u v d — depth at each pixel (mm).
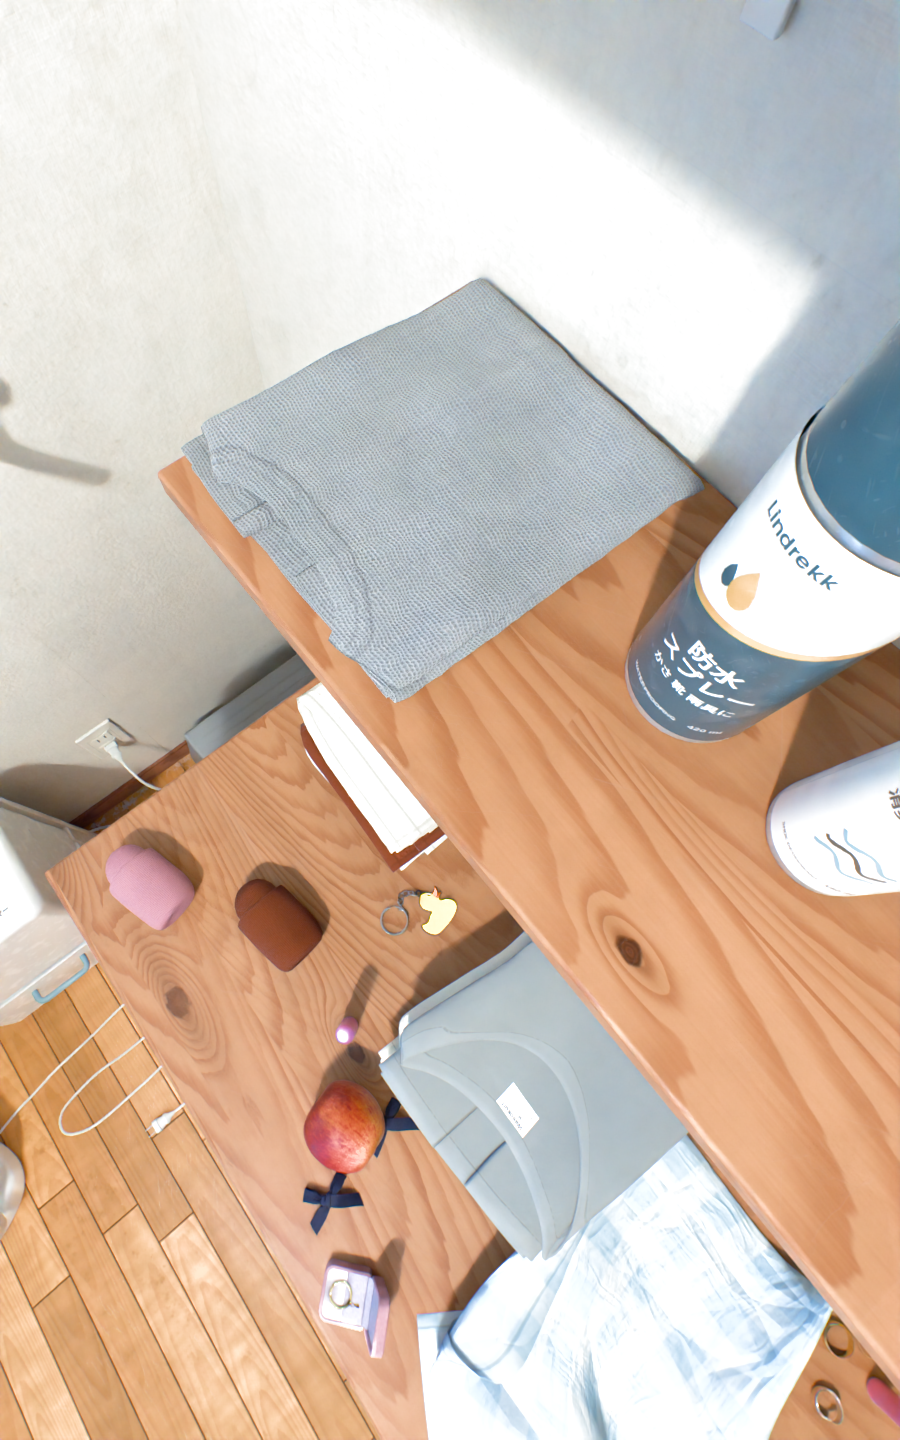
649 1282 617
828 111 245
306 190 534
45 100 521
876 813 245
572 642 352
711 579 250
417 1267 626
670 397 373
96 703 1210
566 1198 571
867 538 183
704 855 316
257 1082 678
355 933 723
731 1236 629
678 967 300
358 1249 631
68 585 936
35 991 1277
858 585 195
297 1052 686
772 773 328
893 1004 294
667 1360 591
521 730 337
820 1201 271
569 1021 626
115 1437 1213
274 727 800
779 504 206
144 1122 1367
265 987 707
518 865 316
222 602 1221
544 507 369
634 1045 290
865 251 260
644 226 325
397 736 337
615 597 360
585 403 385
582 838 319
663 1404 577
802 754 331
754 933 304
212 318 756
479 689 345
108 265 641
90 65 522
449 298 409
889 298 263
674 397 370
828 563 196
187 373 792
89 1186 1333
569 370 391
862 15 224
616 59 291
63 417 733
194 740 1421
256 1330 1256
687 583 274
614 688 344
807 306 287
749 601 231
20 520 801
